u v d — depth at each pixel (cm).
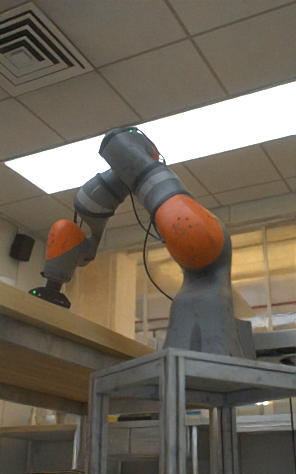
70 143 429.9
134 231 556.5
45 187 492.8
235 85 369.0
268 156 445.7
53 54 343.0
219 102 383.1
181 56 345.2
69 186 490.8
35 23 320.8
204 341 150.6
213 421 255.3
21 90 374.9
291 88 369.7
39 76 359.4
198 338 152.2
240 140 424.4
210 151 438.4
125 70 357.1
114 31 327.1
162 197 172.6
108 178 197.2
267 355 190.6
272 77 361.6
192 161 453.6
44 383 240.3
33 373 220.5
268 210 501.5
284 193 499.9
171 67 354.1
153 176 179.4
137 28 324.8
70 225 204.6
